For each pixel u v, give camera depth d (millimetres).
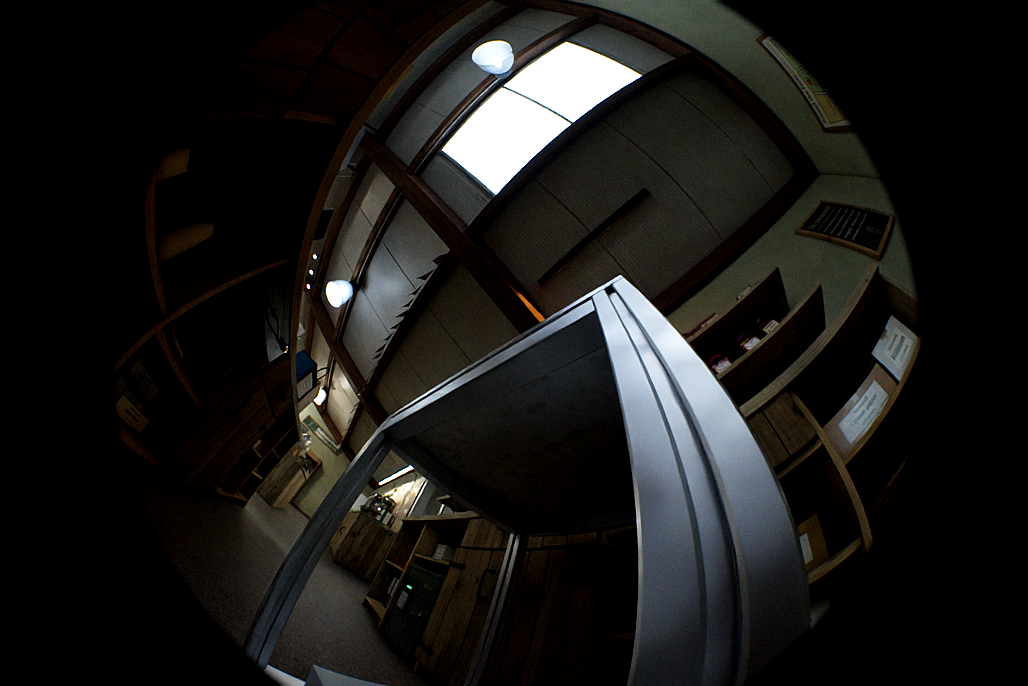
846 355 174
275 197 344
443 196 2433
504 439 362
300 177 311
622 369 104
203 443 243
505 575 416
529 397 306
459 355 3051
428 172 2392
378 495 4089
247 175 294
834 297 365
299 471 2193
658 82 992
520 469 399
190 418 197
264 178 307
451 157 2194
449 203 2435
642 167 1554
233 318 472
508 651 257
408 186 2263
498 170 2081
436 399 296
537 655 221
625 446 317
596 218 1919
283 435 1035
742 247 1219
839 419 142
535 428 333
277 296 441
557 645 232
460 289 2740
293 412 1022
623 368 104
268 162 277
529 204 2113
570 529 449
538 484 416
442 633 381
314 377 1156
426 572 779
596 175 1762
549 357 226
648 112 1251
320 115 173
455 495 451
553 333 214
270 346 526
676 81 882
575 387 282
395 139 2382
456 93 1822
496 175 2109
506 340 2705
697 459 52
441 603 528
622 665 150
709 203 1399
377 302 3451
